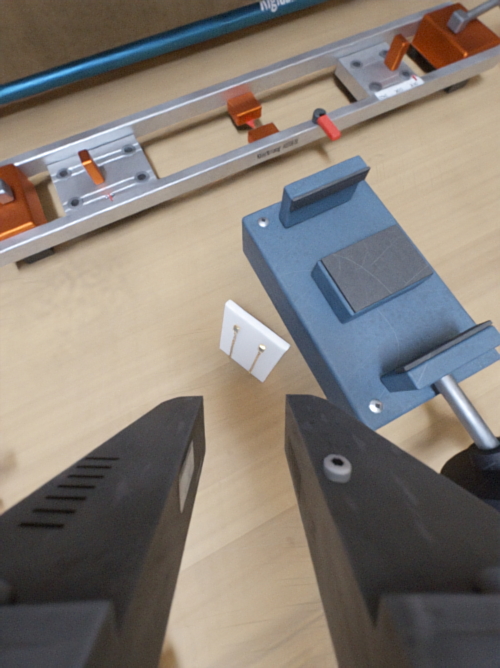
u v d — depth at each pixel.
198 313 0.252
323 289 0.195
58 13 0.292
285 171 0.296
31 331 0.248
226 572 0.198
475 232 0.275
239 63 0.343
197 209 0.283
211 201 0.286
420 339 0.192
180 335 0.246
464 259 0.267
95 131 0.264
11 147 0.306
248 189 0.290
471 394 0.232
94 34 0.318
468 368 0.187
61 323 0.250
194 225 0.278
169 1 0.323
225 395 0.232
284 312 0.227
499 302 0.254
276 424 0.225
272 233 0.216
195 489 0.083
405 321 0.196
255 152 0.259
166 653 0.185
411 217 0.280
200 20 0.318
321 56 0.295
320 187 0.185
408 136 0.310
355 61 0.303
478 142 0.307
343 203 0.224
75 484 0.058
